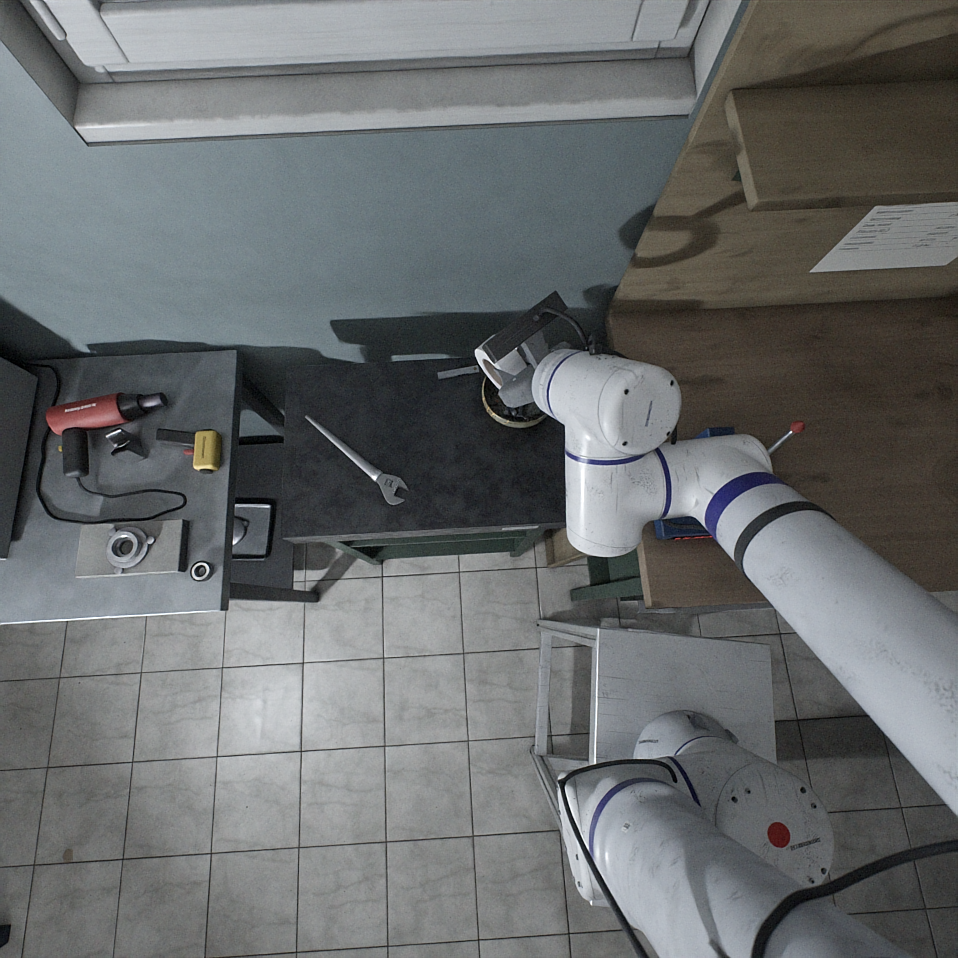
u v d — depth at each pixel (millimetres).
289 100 711
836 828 1695
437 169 800
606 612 1872
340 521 1047
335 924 1629
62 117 685
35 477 1176
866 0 573
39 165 753
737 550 516
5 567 1124
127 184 794
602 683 956
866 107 656
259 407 1464
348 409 1110
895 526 1043
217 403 1221
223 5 621
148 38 647
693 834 479
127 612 1099
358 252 972
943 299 1177
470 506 1055
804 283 1095
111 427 1206
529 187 845
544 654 1704
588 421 554
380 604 1881
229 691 1805
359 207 865
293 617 1869
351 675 1818
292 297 1096
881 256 1020
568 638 1257
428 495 1061
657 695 951
